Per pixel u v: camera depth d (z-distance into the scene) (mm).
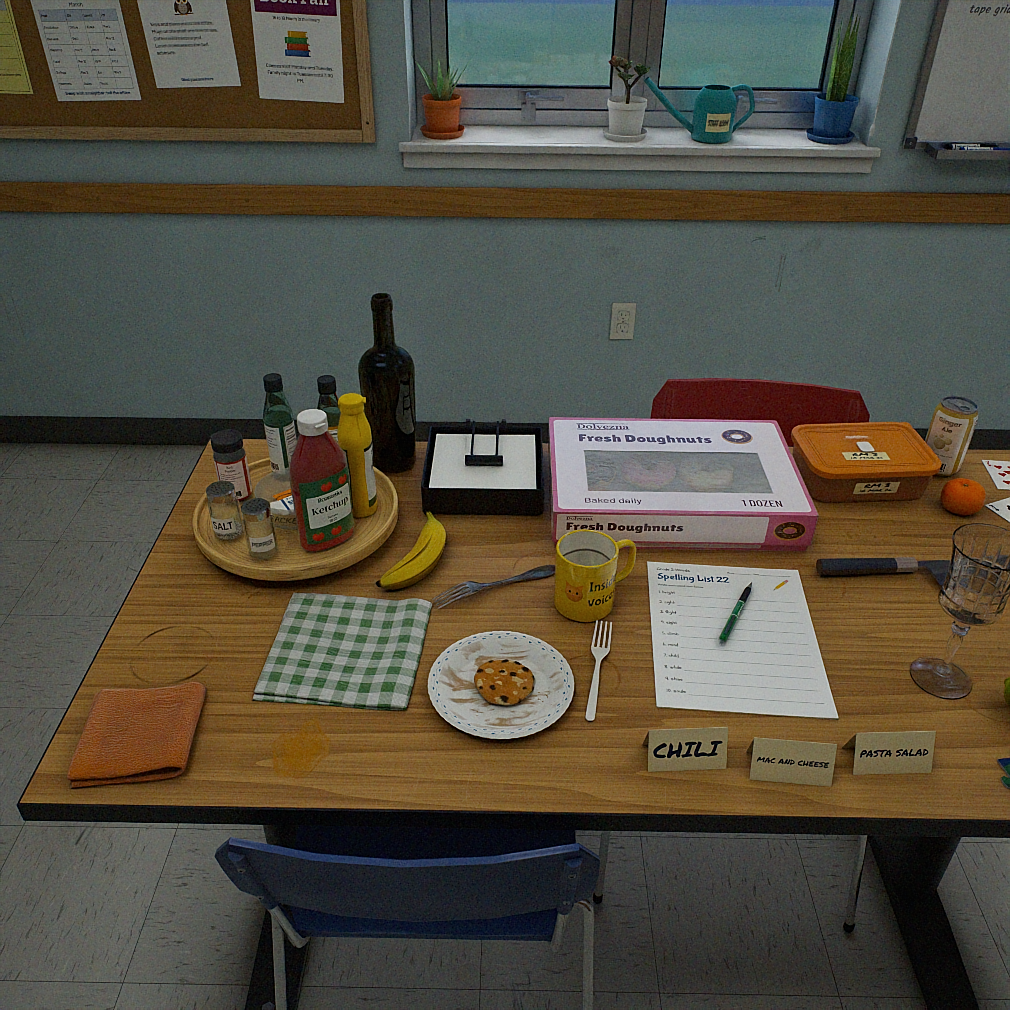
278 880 955
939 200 2489
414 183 2500
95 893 1713
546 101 2552
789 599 1276
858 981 1590
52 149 2462
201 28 2275
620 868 1763
